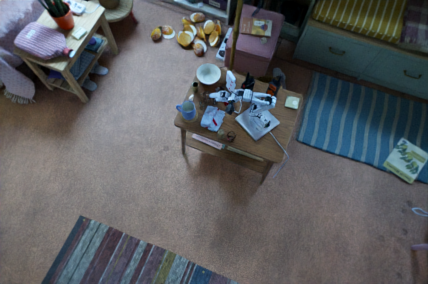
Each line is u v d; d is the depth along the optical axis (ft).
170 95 8.002
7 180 7.139
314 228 6.869
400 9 7.008
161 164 7.329
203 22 8.857
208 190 7.124
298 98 6.051
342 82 8.170
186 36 8.313
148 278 6.440
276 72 8.227
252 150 5.675
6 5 6.271
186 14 8.946
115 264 6.526
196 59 8.411
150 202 7.005
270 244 6.730
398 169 7.327
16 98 7.663
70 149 7.427
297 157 7.452
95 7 7.096
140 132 7.615
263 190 7.148
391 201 7.117
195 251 6.651
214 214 6.933
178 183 7.171
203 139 6.906
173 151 7.452
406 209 7.060
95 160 7.339
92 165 7.294
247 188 7.158
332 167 7.378
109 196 7.041
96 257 6.569
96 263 6.528
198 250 6.659
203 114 5.923
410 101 8.005
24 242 6.672
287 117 5.929
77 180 7.162
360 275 6.552
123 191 7.086
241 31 7.191
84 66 7.663
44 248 6.633
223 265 6.563
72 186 7.110
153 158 7.380
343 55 7.678
